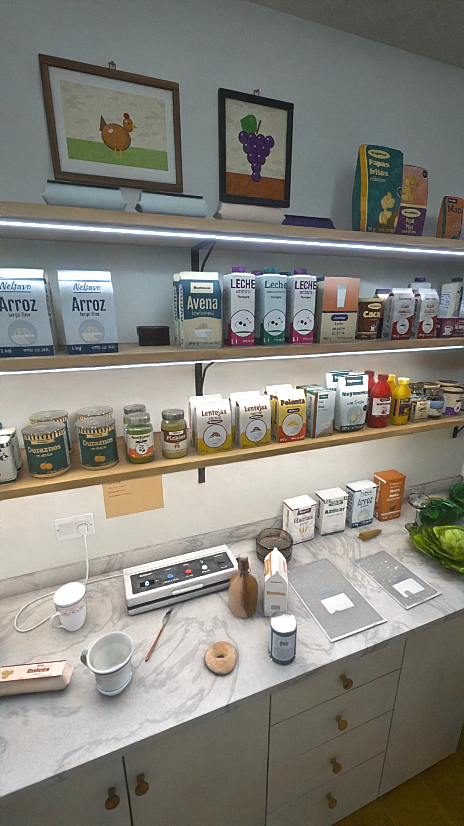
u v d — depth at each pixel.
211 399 1.062
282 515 1.496
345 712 1.067
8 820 0.731
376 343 1.081
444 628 1.138
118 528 1.249
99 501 1.198
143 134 0.953
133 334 1.091
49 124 0.873
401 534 1.466
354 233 0.955
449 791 1.375
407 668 1.125
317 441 1.110
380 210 1.011
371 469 1.614
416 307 1.164
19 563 1.158
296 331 1.008
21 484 0.847
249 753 0.955
